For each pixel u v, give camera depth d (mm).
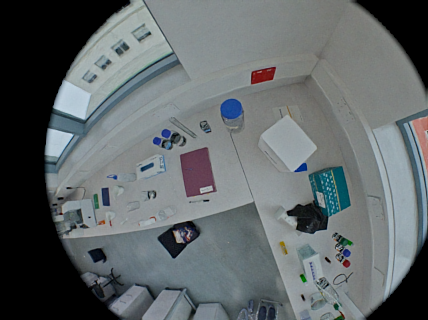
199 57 347
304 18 246
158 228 1492
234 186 631
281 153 461
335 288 483
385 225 322
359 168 461
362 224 523
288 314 1145
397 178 323
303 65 472
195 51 316
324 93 524
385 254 298
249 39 327
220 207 620
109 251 1461
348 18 194
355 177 546
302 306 481
